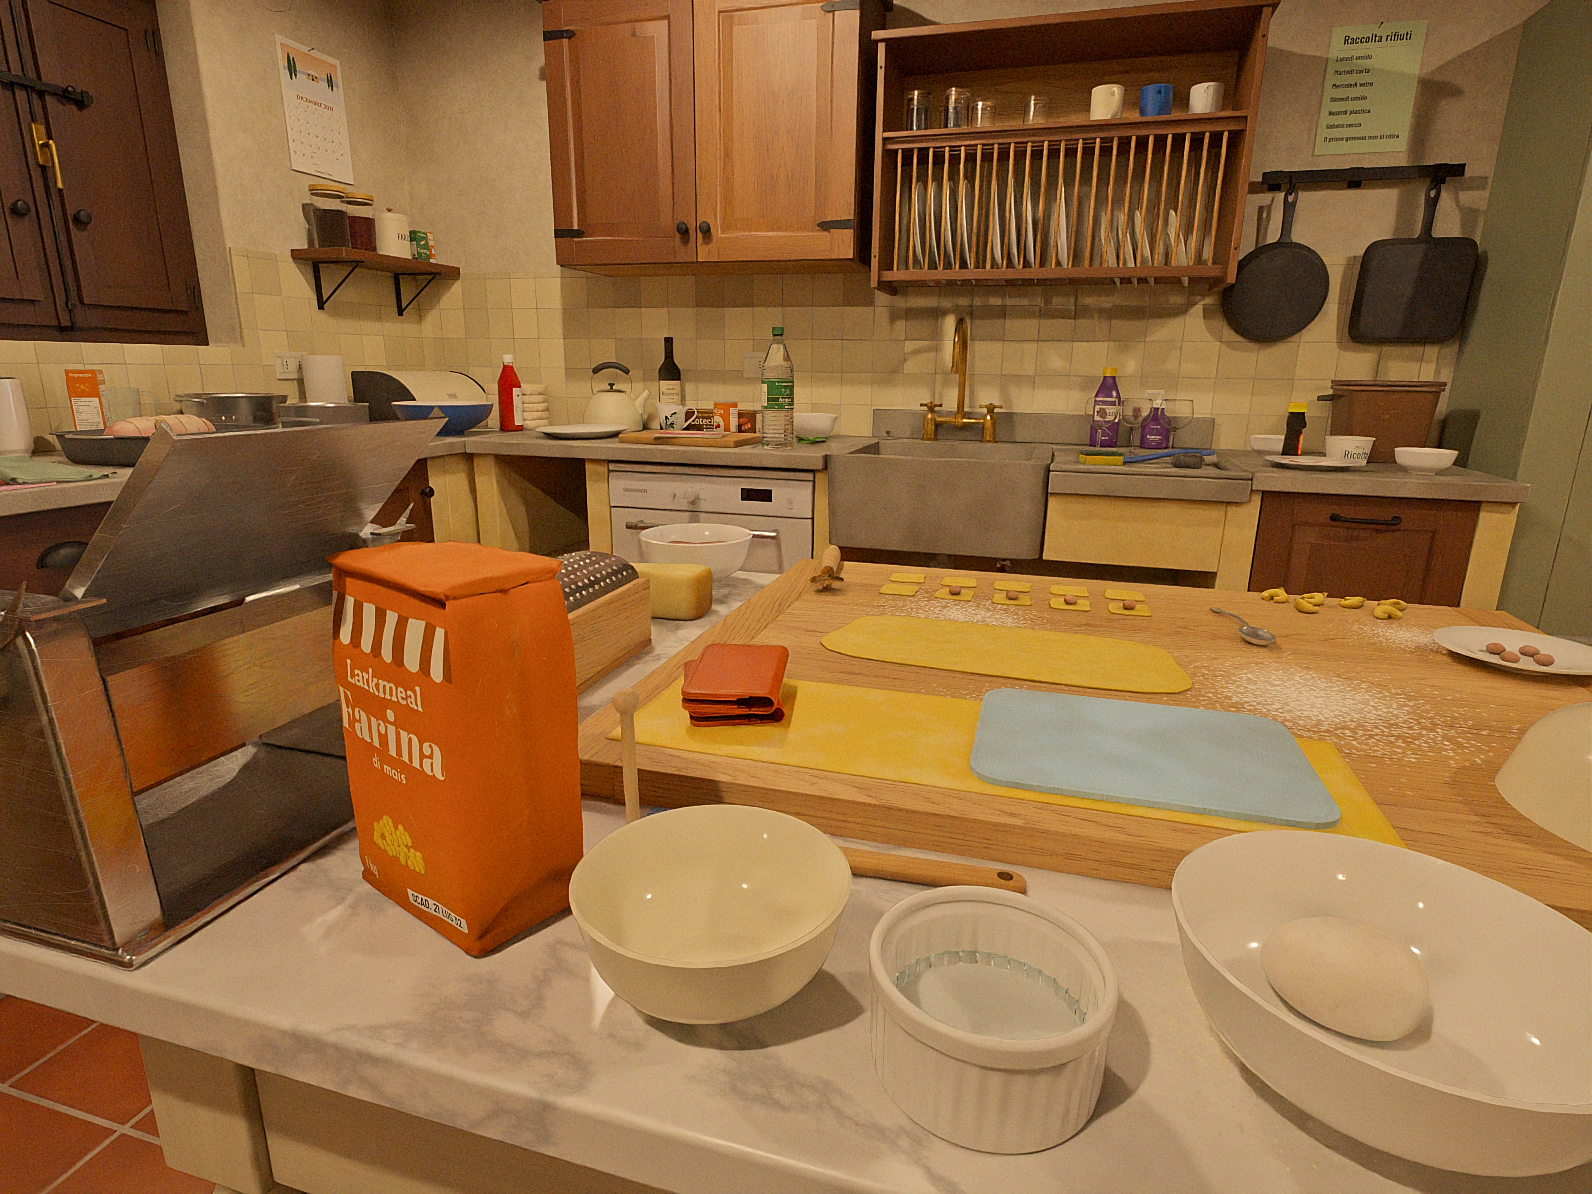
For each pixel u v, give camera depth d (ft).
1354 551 6.340
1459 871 1.159
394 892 1.352
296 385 8.721
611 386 9.370
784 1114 1.001
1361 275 7.369
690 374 9.500
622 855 1.273
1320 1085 0.884
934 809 1.538
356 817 1.388
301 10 8.444
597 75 7.922
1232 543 6.559
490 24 9.217
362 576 1.258
